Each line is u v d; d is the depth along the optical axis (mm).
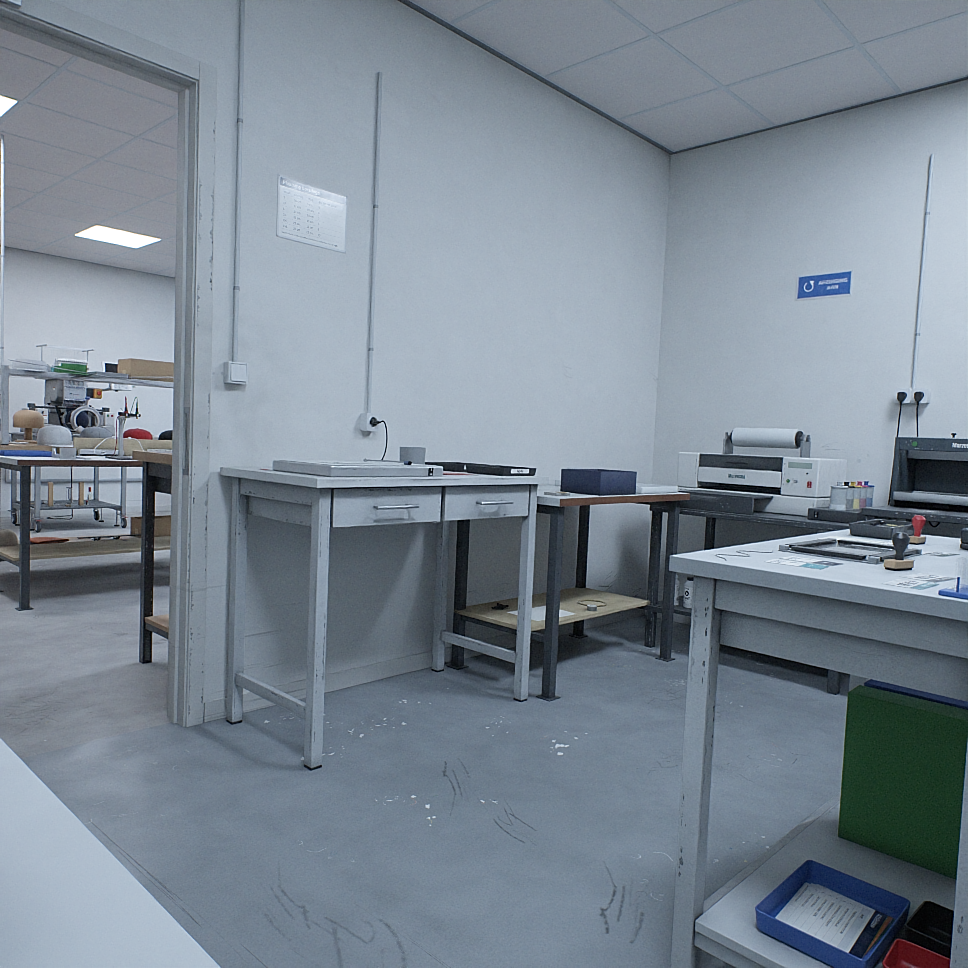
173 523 2649
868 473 3779
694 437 4423
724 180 4277
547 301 3813
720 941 1377
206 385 2574
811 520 3395
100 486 8553
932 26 3057
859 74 3462
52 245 7574
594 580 4275
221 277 2599
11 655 3323
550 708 2952
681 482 4009
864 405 3787
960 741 1578
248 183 2644
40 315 8008
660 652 3703
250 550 2751
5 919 257
